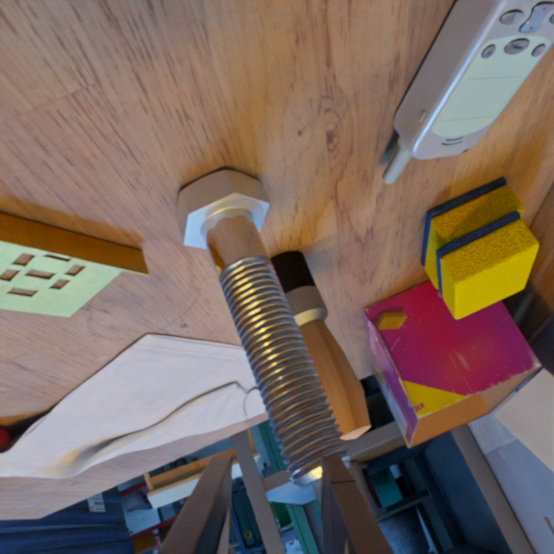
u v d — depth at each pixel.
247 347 0.236
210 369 0.489
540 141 0.354
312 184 0.297
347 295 0.464
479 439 1.047
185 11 0.182
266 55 0.210
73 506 2.308
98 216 0.255
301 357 0.227
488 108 0.257
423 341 0.489
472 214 0.370
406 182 0.334
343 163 0.291
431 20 0.227
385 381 0.603
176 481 2.075
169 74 0.201
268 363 0.225
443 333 0.487
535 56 0.234
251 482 1.125
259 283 0.240
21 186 0.221
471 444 1.088
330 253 0.380
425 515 2.628
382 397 2.133
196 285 0.348
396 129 0.274
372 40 0.224
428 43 0.238
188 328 0.400
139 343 0.385
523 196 0.421
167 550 0.065
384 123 0.275
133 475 0.749
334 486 0.093
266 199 0.267
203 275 0.340
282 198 0.298
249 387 0.585
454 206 0.376
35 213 0.238
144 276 0.315
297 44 0.211
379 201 0.342
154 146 0.229
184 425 0.584
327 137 0.267
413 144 0.262
